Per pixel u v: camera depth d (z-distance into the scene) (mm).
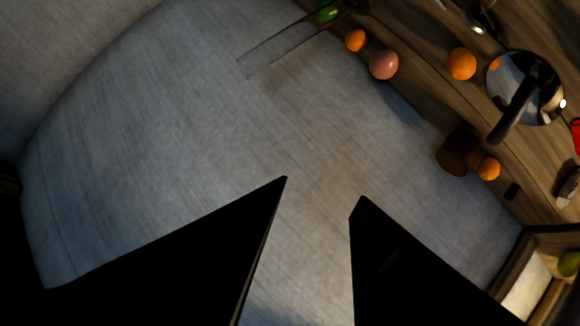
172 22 607
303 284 417
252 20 624
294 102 549
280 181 62
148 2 590
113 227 395
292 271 425
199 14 622
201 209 447
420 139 547
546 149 309
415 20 385
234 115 526
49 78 404
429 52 411
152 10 622
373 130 544
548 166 321
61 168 409
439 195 505
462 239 472
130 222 409
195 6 634
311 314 394
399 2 382
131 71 539
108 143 463
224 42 592
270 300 397
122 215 410
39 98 393
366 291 50
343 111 553
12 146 319
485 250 463
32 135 412
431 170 523
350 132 537
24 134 370
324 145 522
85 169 427
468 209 497
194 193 457
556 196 331
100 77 522
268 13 637
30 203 333
